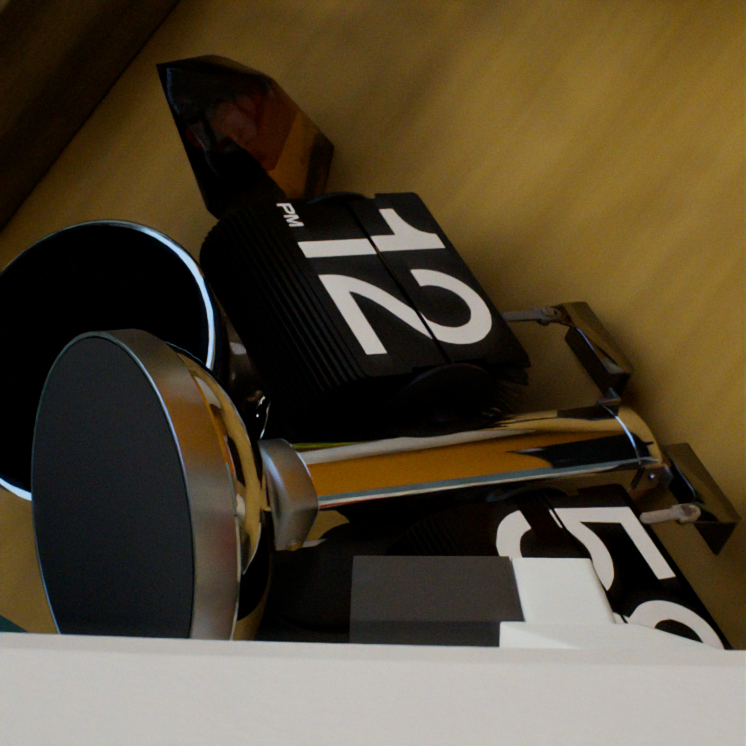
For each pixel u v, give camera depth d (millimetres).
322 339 549
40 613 644
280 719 66
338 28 673
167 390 471
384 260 619
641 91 625
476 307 577
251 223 577
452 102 648
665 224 608
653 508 581
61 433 519
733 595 565
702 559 571
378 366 545
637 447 567
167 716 66
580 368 603
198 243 666
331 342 548
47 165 696
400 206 602
